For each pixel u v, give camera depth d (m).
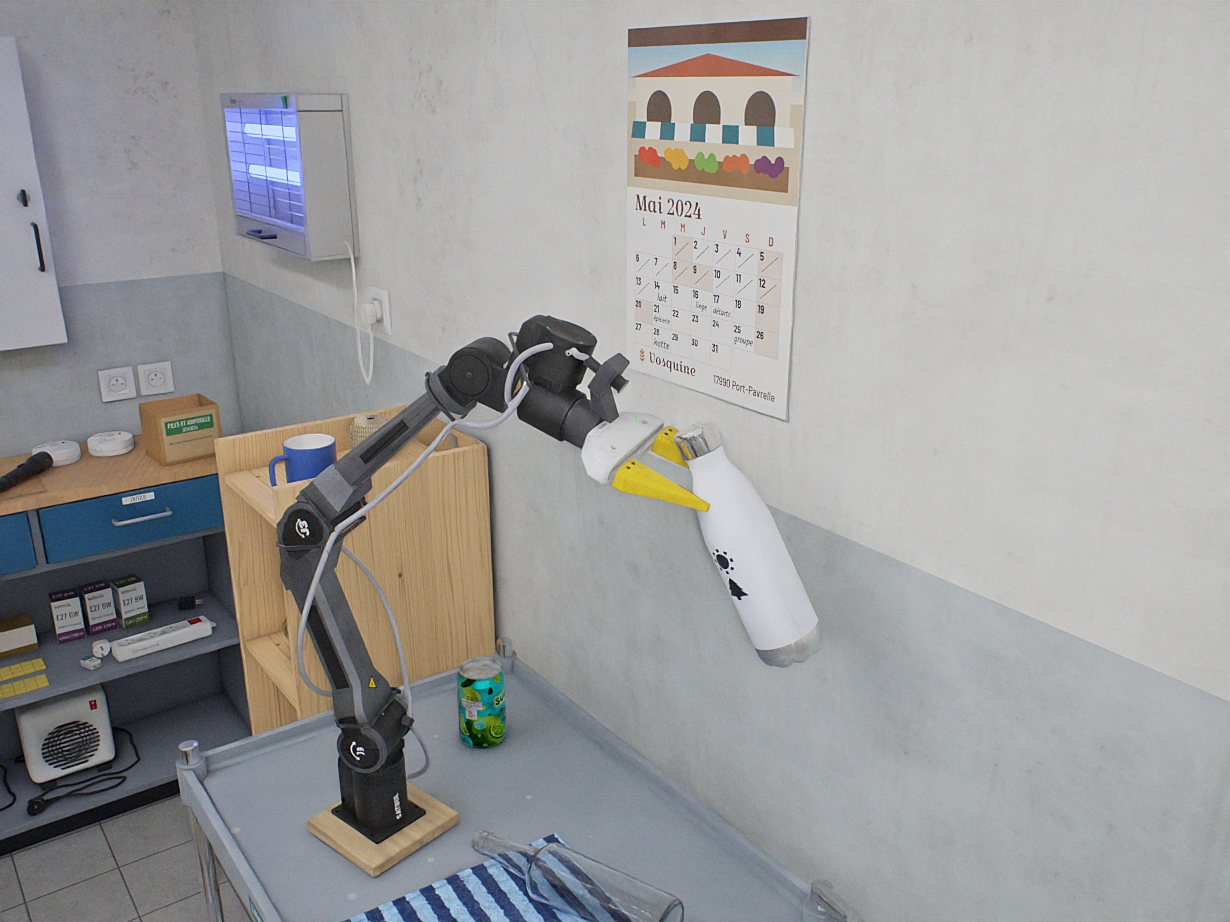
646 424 1.114
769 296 1.190
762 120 1.147
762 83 1.136
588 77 1.388
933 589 1.089
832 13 1.050
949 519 1.055
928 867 1.171
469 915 1.212
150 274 2.746
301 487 1.618
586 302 1.493
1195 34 0.786
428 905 1.226
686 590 1.434
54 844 2.652
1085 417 0.916
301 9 2.092
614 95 1.352
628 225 1.373
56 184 2.567
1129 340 0.871
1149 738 0.926
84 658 2.642
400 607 1.779
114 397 2.767
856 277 1.090
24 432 2.672
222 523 2.658
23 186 2.423
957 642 1.077
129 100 2.611
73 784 2.727
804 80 1.089
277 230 2.154
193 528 2.619
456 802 1.409
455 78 1.664
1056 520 0.958
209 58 2.596
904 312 1.050
